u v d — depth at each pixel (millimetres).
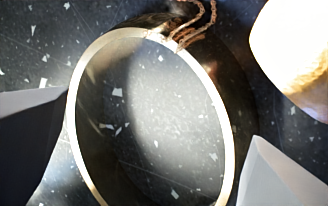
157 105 240
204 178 240
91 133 250
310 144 215
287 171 139
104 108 253
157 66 235
